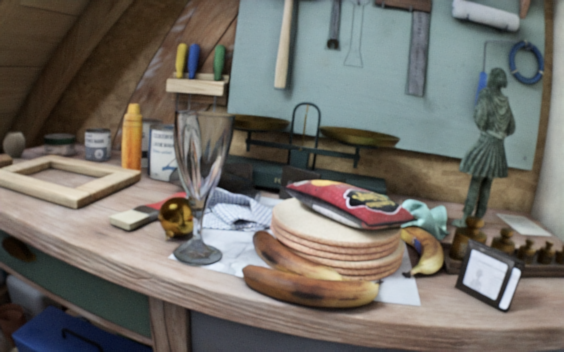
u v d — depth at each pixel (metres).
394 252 0.468
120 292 0.471
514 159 0.802
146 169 0.874
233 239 0.528
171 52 0.975
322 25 0.855
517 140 0.792
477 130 0.815
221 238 0.525
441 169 0.880
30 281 0.530
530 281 0.433
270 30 0.884
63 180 0.683
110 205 0.591
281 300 0.380
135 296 0.465
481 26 0.766
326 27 0.854
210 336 0.448
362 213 0.428
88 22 0.909
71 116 1.100
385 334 0.353
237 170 0.779
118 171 0.736
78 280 0.490
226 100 0.953
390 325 0.350
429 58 0.813
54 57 0.957
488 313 0.357
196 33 0.949
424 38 0.797
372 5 0.820
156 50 0.991
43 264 0.508
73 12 0.878
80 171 0.743
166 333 0.453
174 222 0.481
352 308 0.374
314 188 0.499
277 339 0.426
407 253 0.533
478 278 0.397
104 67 1.039
